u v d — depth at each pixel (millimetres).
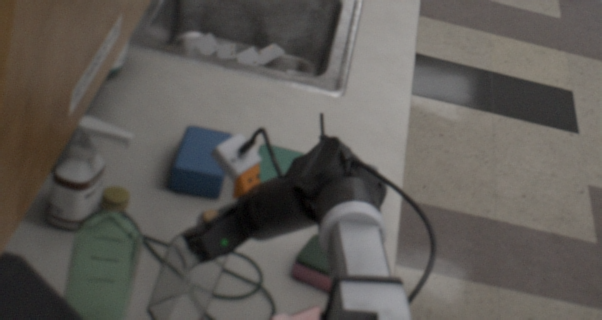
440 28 4446
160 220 1577
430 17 4507
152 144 1724
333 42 2161
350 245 989
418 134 3722
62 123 669
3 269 1044
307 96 1967
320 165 1093
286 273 1553
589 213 3592
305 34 2363
